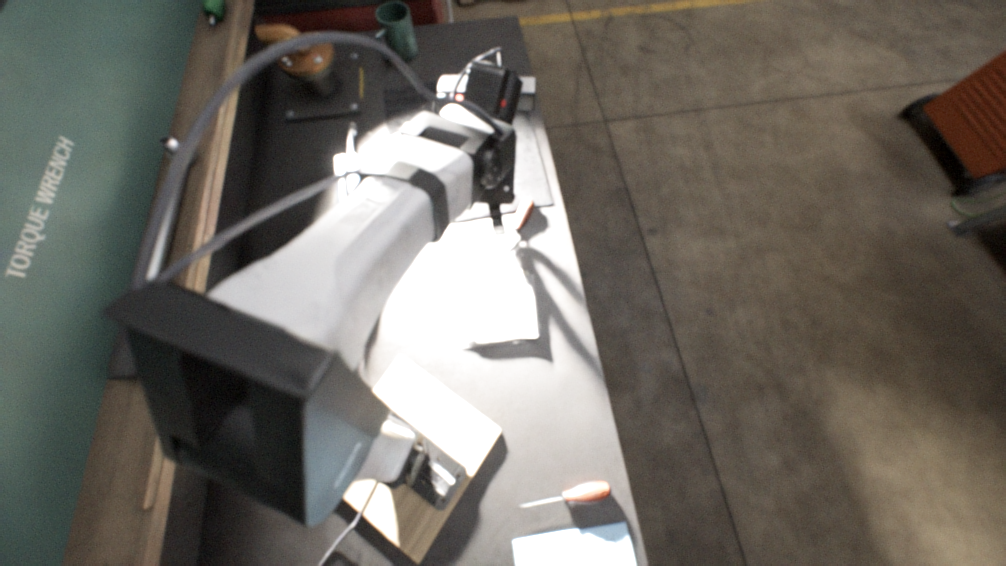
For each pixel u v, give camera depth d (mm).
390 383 559
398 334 600
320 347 136
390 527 490
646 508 1268
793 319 1511
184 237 490
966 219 1679
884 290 1555
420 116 281
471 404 559
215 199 522
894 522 1246
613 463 527
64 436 375
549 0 2273
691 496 1280
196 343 130
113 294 443
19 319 352
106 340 428
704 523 1250
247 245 662
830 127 1884
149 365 142
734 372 1435
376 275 189
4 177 355
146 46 539
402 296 624
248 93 750
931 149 1828
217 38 635
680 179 1772
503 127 283
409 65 828
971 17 2190
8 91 367
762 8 2231
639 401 1398
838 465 1312
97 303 424
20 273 357
